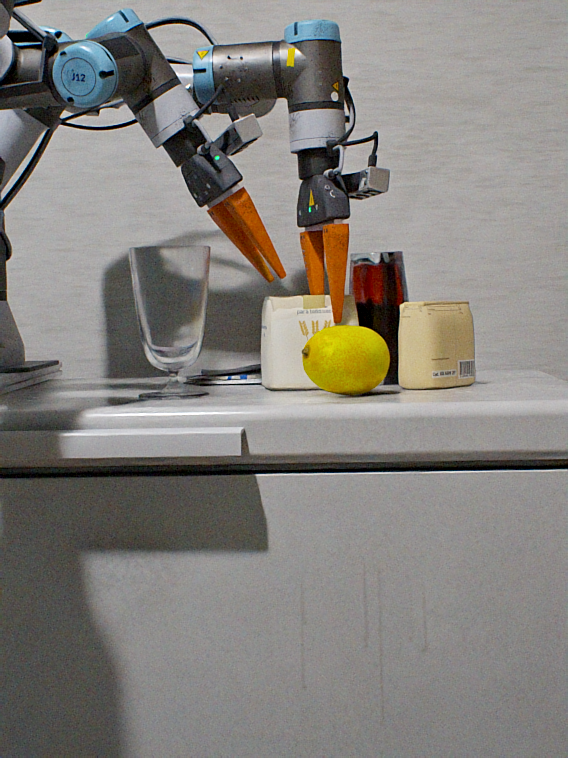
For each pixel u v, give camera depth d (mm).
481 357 1783
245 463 1212
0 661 1237
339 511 1207
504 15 1751
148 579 1223
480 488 1198
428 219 1775
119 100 1510
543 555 1198
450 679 1211
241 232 1425
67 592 1228
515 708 1209
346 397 1285
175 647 1225
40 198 1807
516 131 1760
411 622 1210
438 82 1762
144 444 1176
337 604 1213
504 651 1206
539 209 1765
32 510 1225
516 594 1202
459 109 1763
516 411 1188
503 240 1771
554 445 1187
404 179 1774
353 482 1204
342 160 1346
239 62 1390
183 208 1795
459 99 1762
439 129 1766
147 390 1457
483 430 1190
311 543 1211
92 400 1325
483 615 1205
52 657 1234
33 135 1450
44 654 1234
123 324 1811
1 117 1431
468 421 1190
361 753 1221
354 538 1208
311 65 1382
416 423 1193
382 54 1764
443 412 1192
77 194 1803
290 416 1201
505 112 1759
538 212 1765
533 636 1204
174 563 1220
